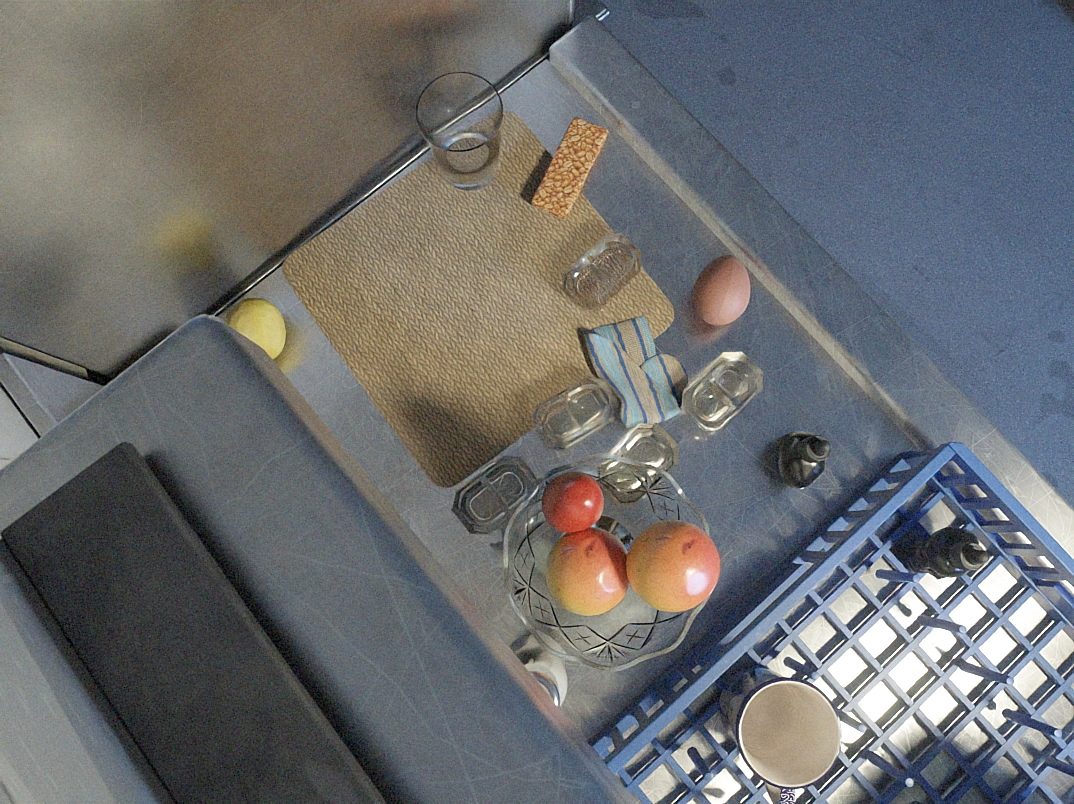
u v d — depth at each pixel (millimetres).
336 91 668
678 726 741
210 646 104
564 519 616
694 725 726
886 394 774
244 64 568
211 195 662
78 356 711
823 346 805
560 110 856
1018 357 1708
